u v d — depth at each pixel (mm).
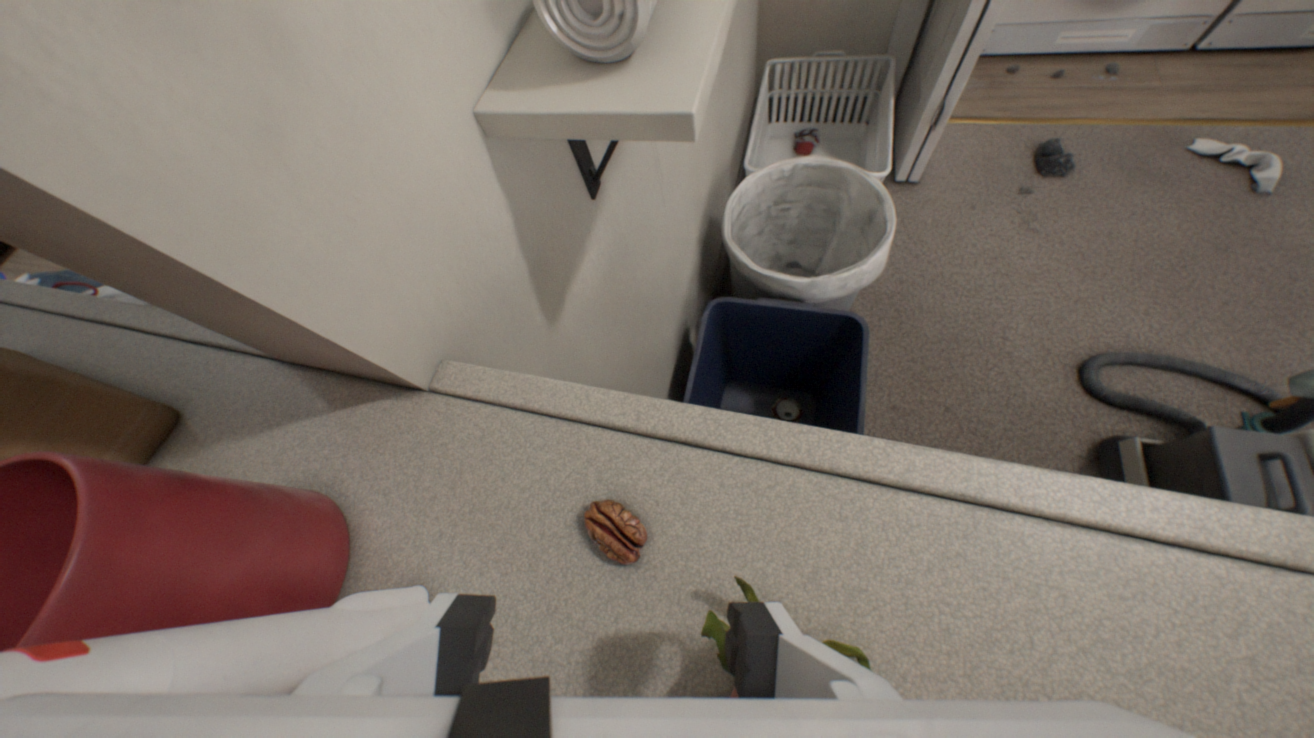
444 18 218
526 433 218
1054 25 1403
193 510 153
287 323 177
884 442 187
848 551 172
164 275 156
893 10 1212
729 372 1129
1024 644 151
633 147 491
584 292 424
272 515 179
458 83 233
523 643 178
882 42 1289
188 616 144
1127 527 160
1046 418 1006
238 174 147
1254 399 952
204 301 177
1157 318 1060
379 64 189
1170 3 1290
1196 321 1041
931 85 1113
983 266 1197
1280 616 143
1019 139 1362
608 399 219
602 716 67
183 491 155
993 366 1077
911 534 171
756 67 1442
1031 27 1422
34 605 160
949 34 1025
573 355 421
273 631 126
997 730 70
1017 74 1481
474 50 240
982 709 75
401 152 206
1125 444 877
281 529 179
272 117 154
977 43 980
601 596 180
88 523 126
